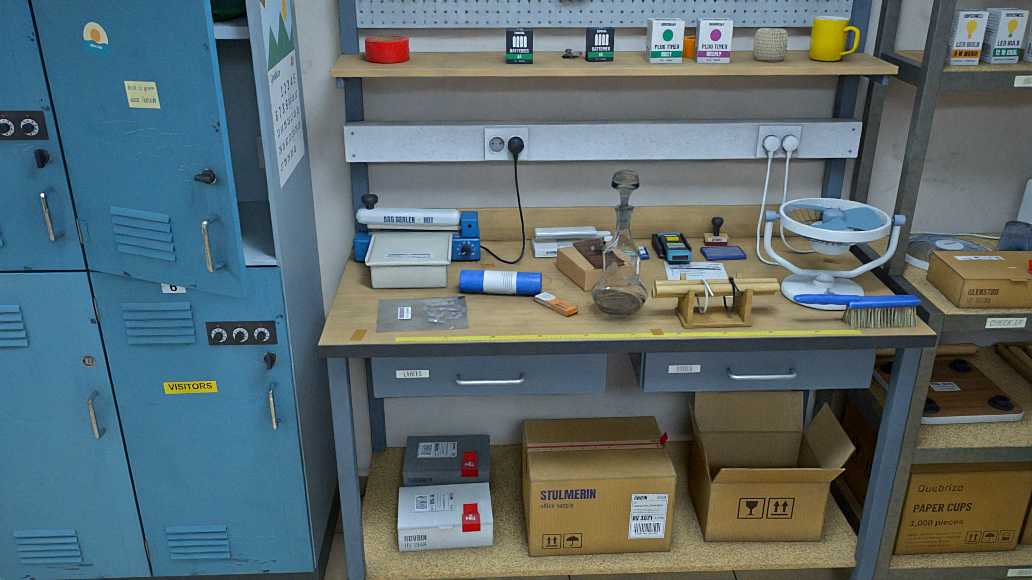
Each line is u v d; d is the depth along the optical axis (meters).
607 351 1.884
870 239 1.916
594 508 2.176
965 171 2.426
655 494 2.169
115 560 2.266
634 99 2.304
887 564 2.291
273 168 1.907
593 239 2.352
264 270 1.959
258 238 2.093
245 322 2.007
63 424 2.096
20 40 1.738
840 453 2.217
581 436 2.301
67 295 1.962
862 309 1.923
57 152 1.831
